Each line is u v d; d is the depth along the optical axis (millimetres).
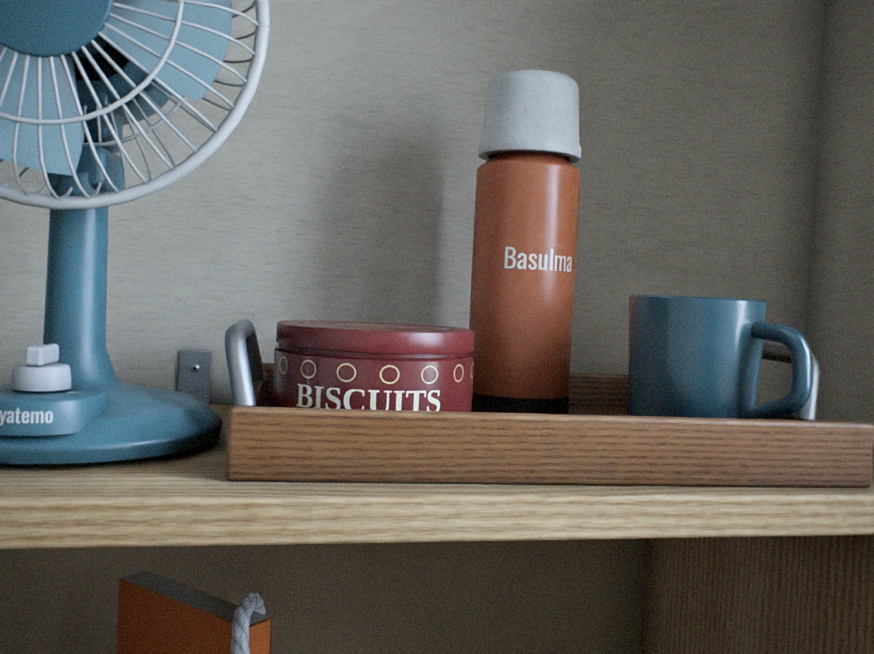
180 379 660
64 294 464
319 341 463
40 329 640
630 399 509
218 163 663
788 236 771
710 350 473
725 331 473
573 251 588
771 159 764
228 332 466
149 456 430
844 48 741
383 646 683
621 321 740
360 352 459
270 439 402
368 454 410
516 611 706
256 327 674
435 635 692
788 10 762
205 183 661
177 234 658
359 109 684
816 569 510
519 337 571
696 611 643
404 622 686
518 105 571
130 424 429
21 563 623
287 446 404
